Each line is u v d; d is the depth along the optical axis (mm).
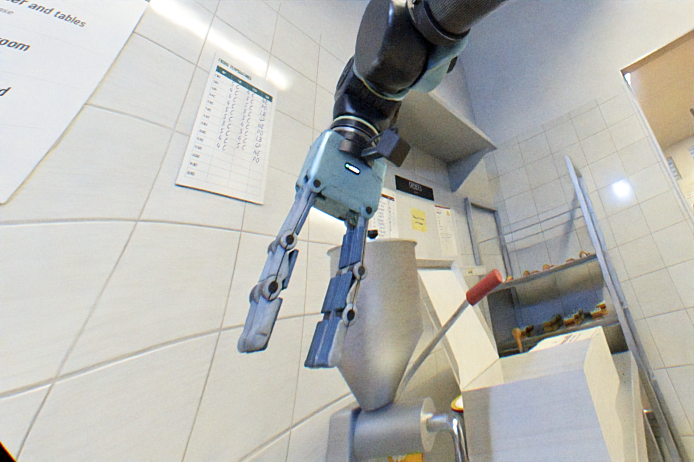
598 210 1743
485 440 534
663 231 1531
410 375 519
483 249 1647
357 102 395
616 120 1956
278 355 586
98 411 403
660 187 1641
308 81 1040
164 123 579
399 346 449
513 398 545
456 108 2204
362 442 418
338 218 330
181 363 472
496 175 2159
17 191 408
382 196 1097
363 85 409
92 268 433
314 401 609
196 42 715
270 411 543
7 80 433
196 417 467
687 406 1226
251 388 532
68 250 423
